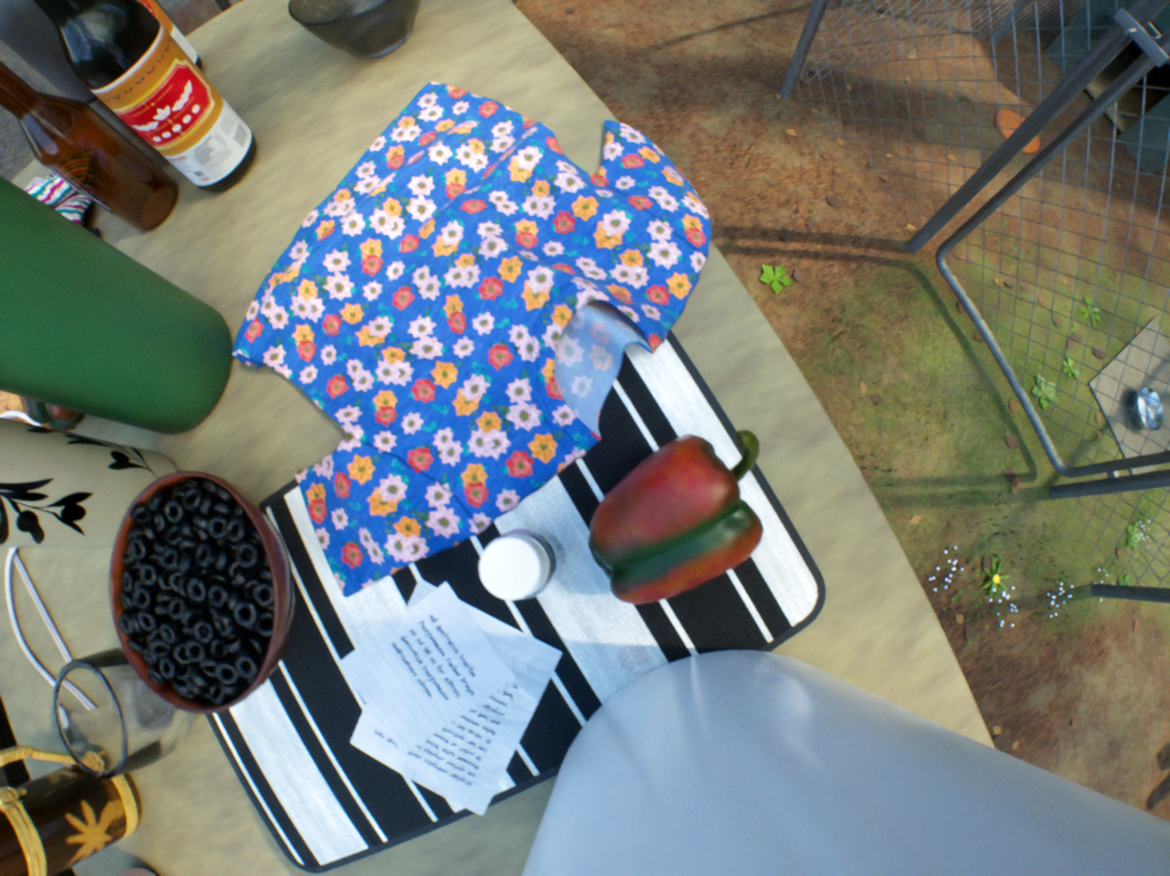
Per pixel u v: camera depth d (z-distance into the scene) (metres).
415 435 0.309
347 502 0.291
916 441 1.363
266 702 0.285
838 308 1.428
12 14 0.164
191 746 0.280
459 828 0.275
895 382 1.392
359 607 0.296
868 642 0.293
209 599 0.236
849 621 0.295
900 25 1.660
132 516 0.245
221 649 0.249
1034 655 1.253
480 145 0.341
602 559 0.248
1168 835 0.051
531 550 0.221
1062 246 1.481
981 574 1.299
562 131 0.352
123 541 0.250
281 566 0.252
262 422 0.318
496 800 0.276
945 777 0.092
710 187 1.494
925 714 0.284
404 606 0.296
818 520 0.306
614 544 0.241
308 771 0.277
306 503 0.302
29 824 0.177
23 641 0.285
